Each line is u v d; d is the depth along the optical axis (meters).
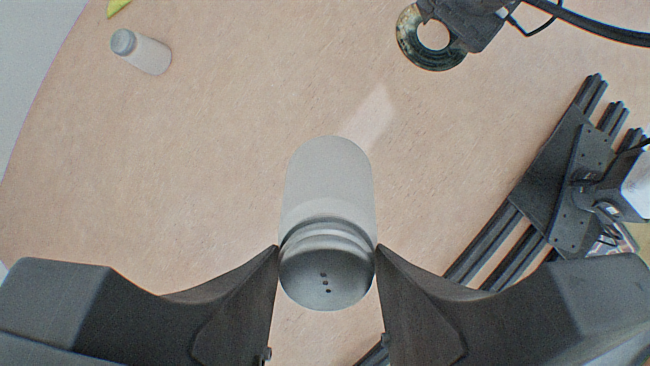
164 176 0.485
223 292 0.077
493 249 0.426
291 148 0.465
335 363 0.496
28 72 0.445
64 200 0.509
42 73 0.478
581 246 0.408
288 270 0.113
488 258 0.428
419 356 0.077
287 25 0.446
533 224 0.412
